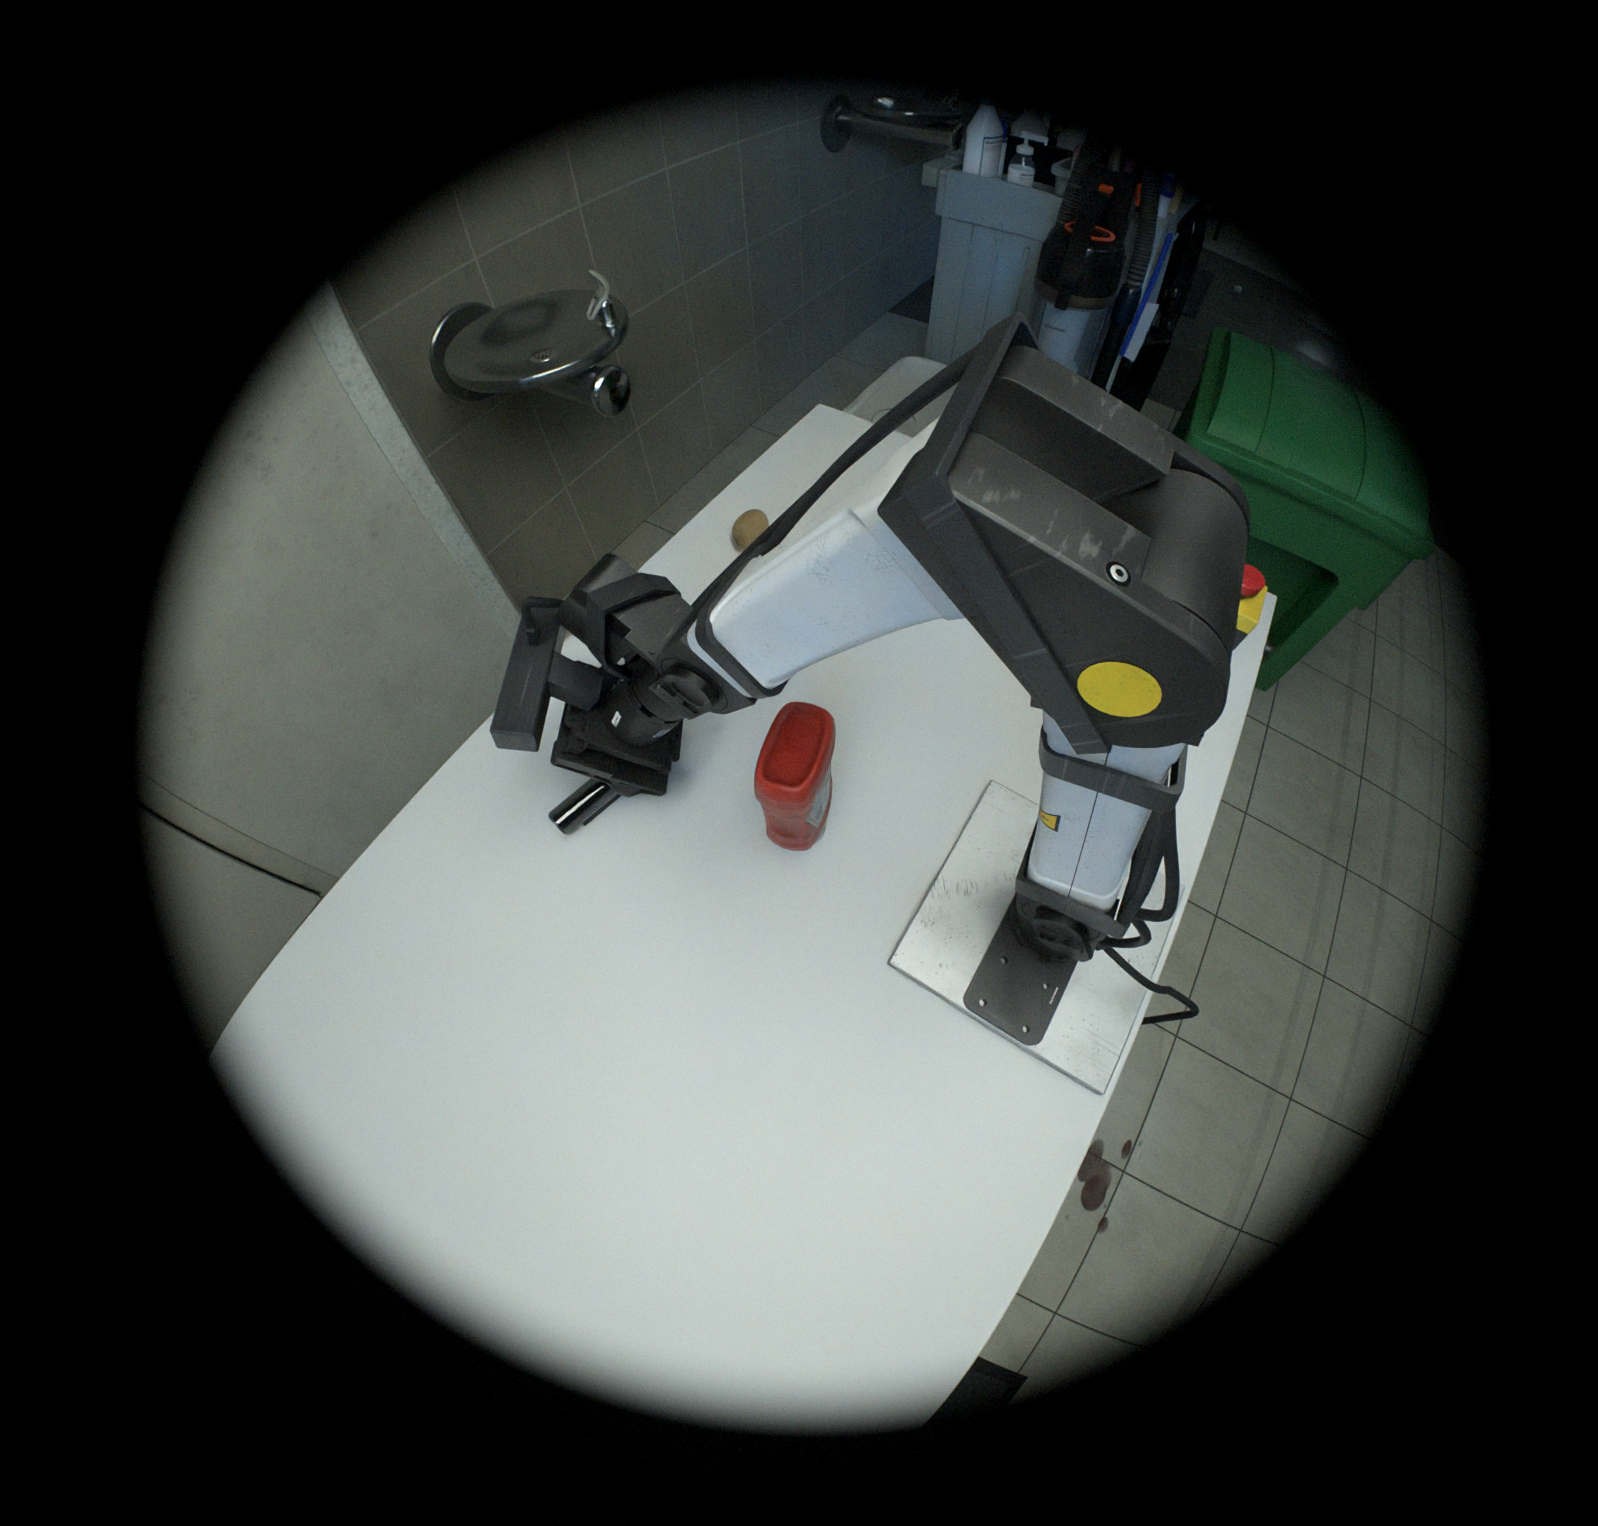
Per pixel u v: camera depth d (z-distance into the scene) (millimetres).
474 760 607
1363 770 1479
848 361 2376
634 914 532
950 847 558
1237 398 929
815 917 530
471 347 1014
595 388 1000
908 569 206
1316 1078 1133
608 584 373
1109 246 862
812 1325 386
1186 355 2464
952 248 1201
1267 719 1557
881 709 630
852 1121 454
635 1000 498
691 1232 417
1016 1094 460
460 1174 431
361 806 962
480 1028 486
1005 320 192
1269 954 1266
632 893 541
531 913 533
